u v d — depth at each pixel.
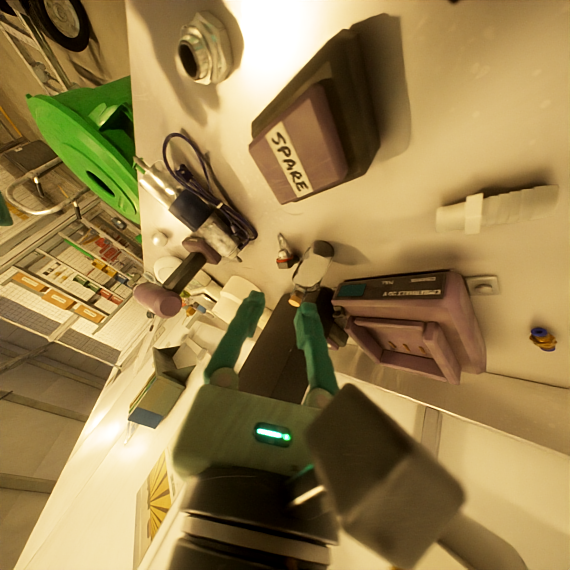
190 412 0.088
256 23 0.127
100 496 1.045
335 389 0.124
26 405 5.526
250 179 0.236
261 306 0.177
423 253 0.201
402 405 0.389
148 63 0.183
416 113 0.124
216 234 0.315
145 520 0.685
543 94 0.097
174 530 0.579
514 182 0.127
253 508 0.061
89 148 0.678
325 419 0.053
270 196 0.242
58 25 0.946
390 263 0.233
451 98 0.113
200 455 0.076
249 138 0.194
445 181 0.145
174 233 0.511
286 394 0.282
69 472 1.755
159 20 0.152
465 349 0.219
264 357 0.350
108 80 1.253
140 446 1.090
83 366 9.094
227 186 0.266
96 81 1.308
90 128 0.648
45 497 3.812
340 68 0.101
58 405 6.238
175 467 0.075
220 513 0.061
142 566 0.578
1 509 3.310
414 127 0.130
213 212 0.316
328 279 0.327
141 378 2.115
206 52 0.133
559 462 0.244
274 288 0.476
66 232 6.078
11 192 1.343
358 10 0.104
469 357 0.228
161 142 0.260
